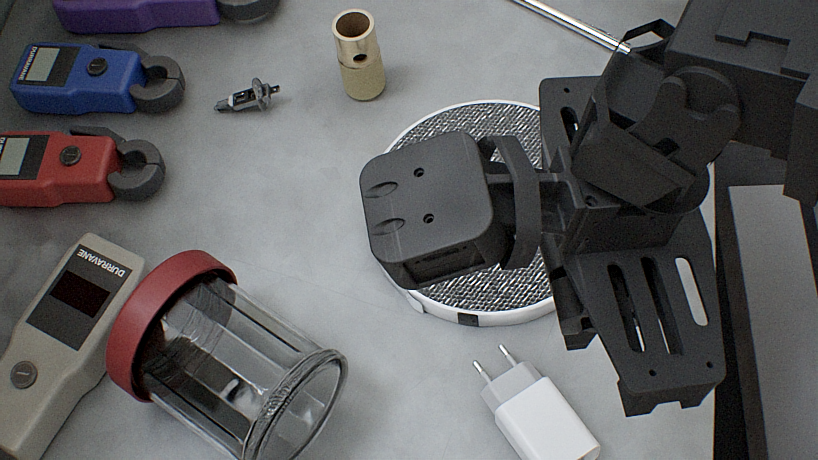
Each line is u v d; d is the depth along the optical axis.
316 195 0.715
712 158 0.341
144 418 0.645
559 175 0.390
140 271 0.662
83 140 0.724
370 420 0.630
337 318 0.667
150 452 0.633
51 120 0.776
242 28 0.800
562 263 0.458
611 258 0.415
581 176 0.380
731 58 0.315
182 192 0.728
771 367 1.251
